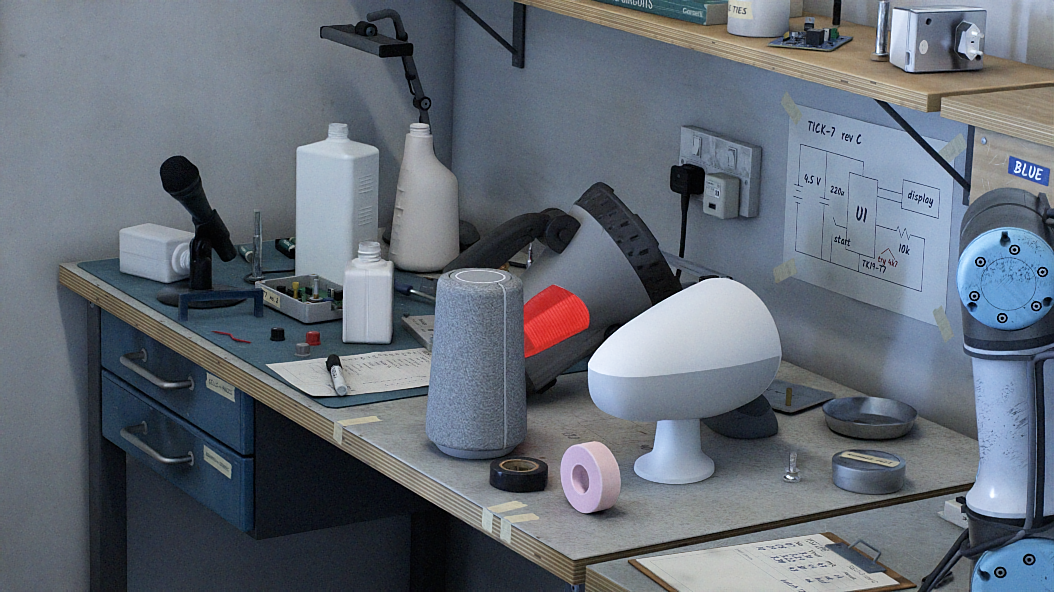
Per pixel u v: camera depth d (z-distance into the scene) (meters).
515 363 2.783
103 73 3.540
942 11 2.721
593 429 2.914
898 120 2.822
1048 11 2.780
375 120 3.782
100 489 3.594
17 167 3.506
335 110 3.743
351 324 3.196
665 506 2.675
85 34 3.513
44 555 3.661
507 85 3.712
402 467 2.792
